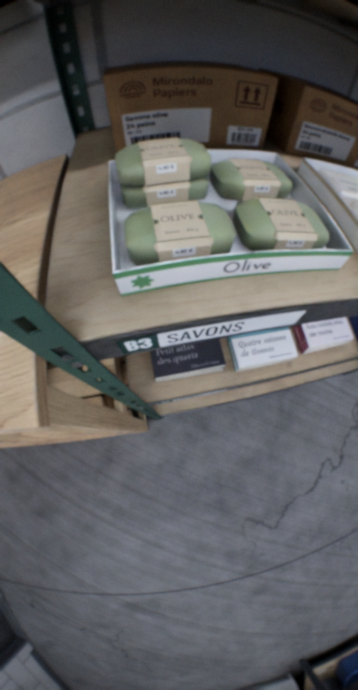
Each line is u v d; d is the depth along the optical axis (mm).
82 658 577
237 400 958
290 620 698
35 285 234
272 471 965
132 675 543
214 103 182
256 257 164
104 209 213
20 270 241
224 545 870
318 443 995
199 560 849
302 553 837
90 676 499
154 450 996
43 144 292
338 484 932
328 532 861
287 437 1007
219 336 216
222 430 1020
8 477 935
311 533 867
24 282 235
